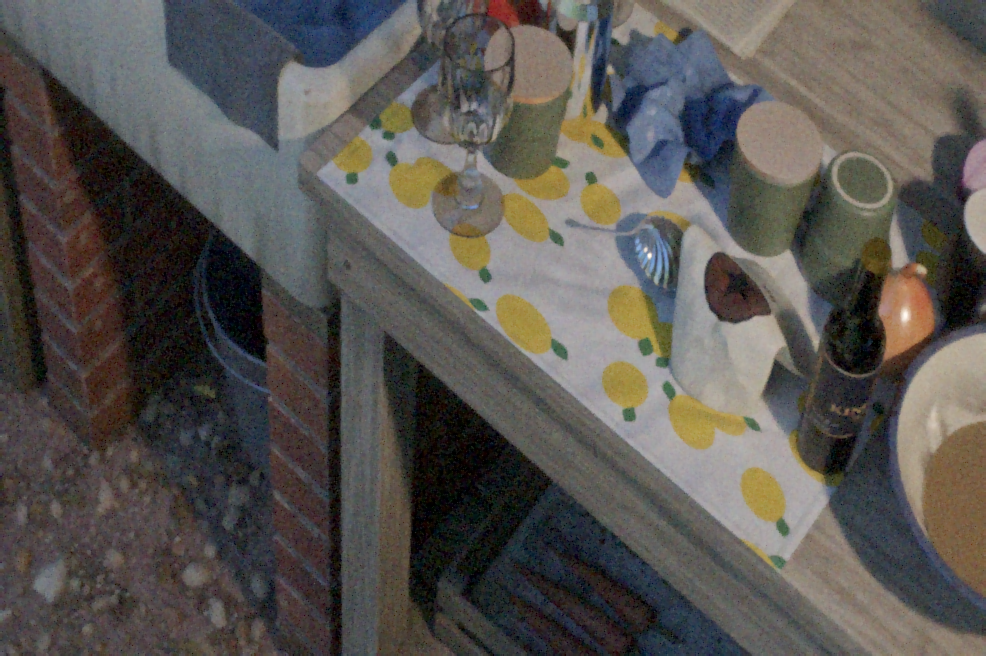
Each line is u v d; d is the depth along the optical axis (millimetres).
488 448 2286
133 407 2420
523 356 1439
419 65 1621
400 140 1560
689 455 1390
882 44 1710
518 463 2205
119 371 2349
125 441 2418
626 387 1424
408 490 1853
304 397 1848
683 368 1421
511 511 2162
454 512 2152
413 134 1566
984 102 1678
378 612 1936
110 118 1837
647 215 1538
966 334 1381
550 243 1507
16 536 2308
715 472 1383
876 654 1302
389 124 1571
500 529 2094
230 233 1768
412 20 1625
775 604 1368
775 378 1445
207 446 2421
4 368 2430
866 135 1631
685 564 1429
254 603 2290
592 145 1581
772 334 1361
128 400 2401
